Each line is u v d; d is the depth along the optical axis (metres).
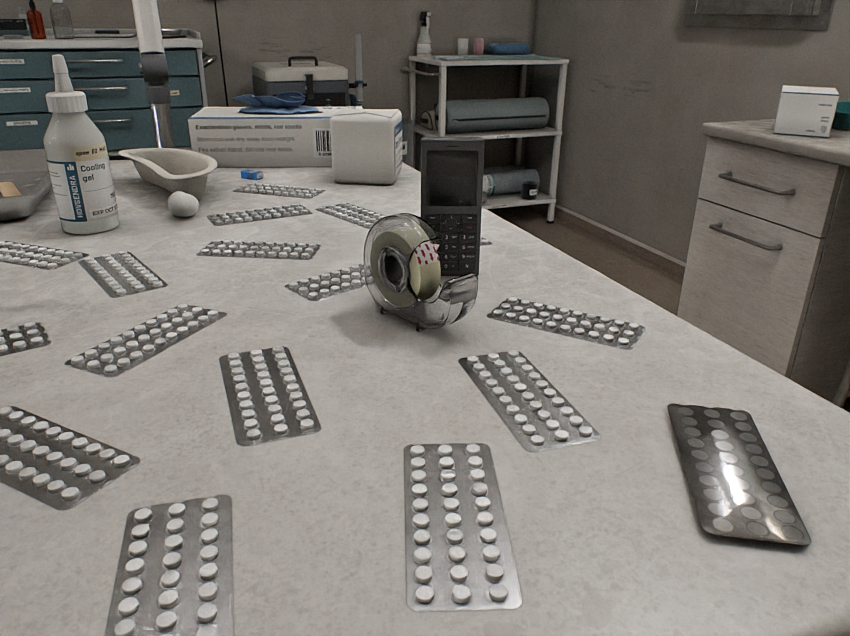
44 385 0.406
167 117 1.262
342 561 0.279
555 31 3.358
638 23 2.805
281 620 0.252
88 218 0.667
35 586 0.266
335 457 0.344
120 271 0.574
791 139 1.589
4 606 0.257
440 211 0.555
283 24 3.073
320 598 0.262
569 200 3.459
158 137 1.270
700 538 0.294
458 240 0.565
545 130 3.355
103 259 0.608
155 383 0.410
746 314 1.791
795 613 0.258
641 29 2.794
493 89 3.577
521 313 0.510
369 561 0.279
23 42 2.283
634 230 3.020
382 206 0.783
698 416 0.376
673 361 0.443
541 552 0.285
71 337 0.465
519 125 3.306
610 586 0.269
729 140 1.739
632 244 3.041
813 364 1.729
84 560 0.278
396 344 0.461
